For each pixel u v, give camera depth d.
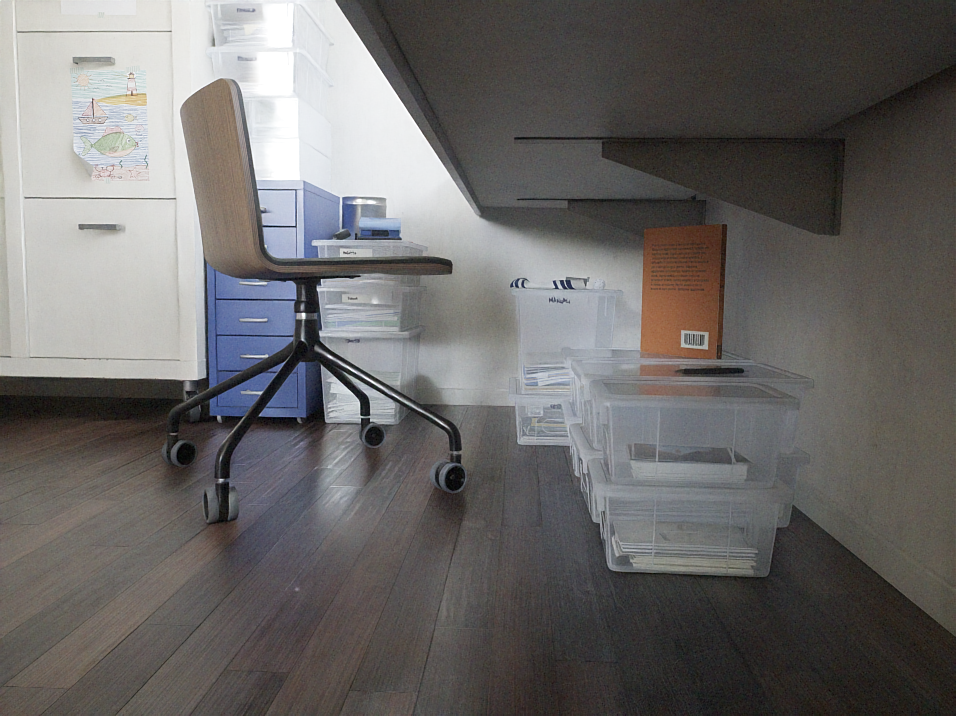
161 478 1.607
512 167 1.664
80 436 2.020
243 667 0.830
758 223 1.750
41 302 2.175
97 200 2.139
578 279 2.237
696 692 0.791
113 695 0.771
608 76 0.923
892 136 1.122
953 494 0.949
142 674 0.812
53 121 2.125
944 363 0.974
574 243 2.551
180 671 0.820
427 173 2.557
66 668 0.823
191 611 0.967
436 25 0.747
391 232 2.212
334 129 2.561
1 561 1.129
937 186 0.998
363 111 2.550
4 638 0.889
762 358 1.704
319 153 2.368
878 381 1.152
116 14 2.088
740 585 1.074
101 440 1.974
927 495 1.009
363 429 1.921
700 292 1.654
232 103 1.278
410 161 2.556
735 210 1.940
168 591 1.028
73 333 2.178
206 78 2.186
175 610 0.970
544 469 1.726
